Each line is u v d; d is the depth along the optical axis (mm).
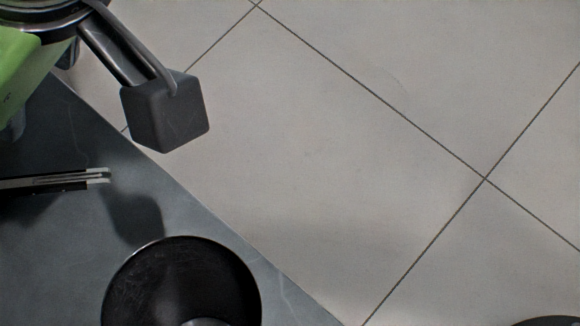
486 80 1658
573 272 1491
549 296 1471
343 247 1505
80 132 619
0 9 279
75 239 583
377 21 1713
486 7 1733
